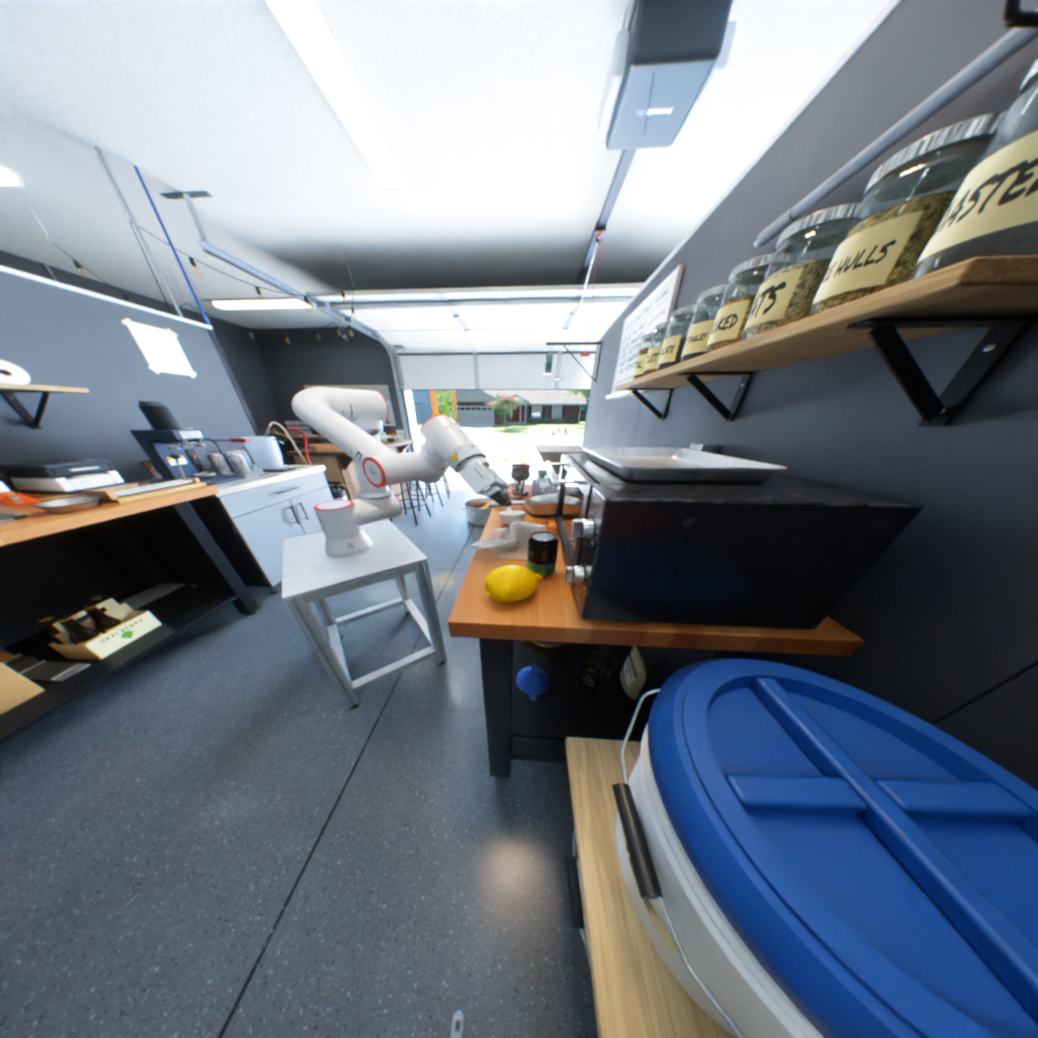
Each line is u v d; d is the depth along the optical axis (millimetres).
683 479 379
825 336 345
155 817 758
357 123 1204
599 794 475
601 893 376
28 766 868
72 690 934
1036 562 267
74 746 921
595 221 1886
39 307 1191
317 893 638
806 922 165
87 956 563
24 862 681
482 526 2787
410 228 1960
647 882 270
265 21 936
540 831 734
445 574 1934
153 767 867
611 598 384
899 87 383
